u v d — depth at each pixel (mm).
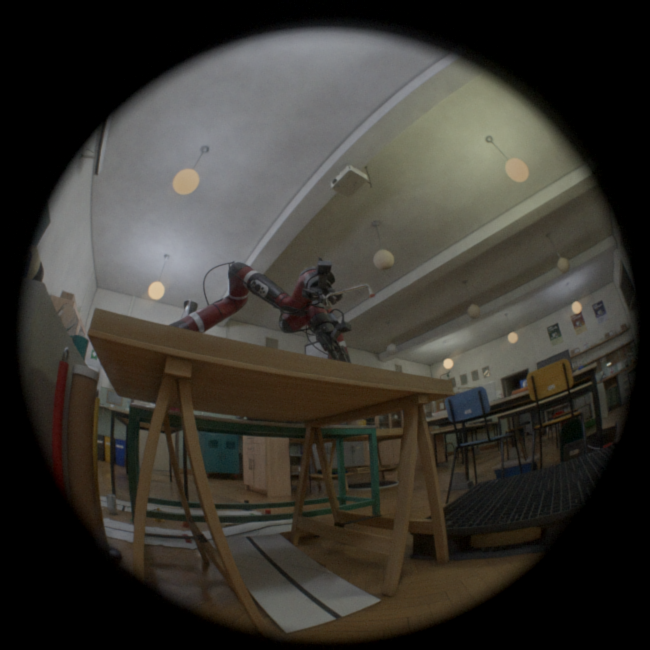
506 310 6031
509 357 7235
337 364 678
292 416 1145
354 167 2534
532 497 770
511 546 593
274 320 6108
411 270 4620
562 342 5777
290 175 2820
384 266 3273
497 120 1861
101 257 3490
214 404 890
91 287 3798
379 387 726
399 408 881
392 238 3889
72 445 432
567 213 2878
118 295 4483
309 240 3891
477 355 8225
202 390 700
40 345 329
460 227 3599
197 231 3473
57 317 414
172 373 450
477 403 1723
